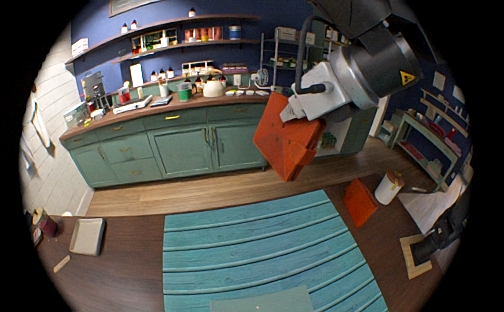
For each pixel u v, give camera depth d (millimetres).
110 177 1442
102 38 891
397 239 313
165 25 1054
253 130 1534
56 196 798
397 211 392
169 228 367
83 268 216
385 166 2058
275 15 1256
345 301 221
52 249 199
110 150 1250
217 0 1048
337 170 1963
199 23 1187
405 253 263
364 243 329
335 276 273
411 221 349
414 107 2106
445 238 144
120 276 243
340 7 61
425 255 203
